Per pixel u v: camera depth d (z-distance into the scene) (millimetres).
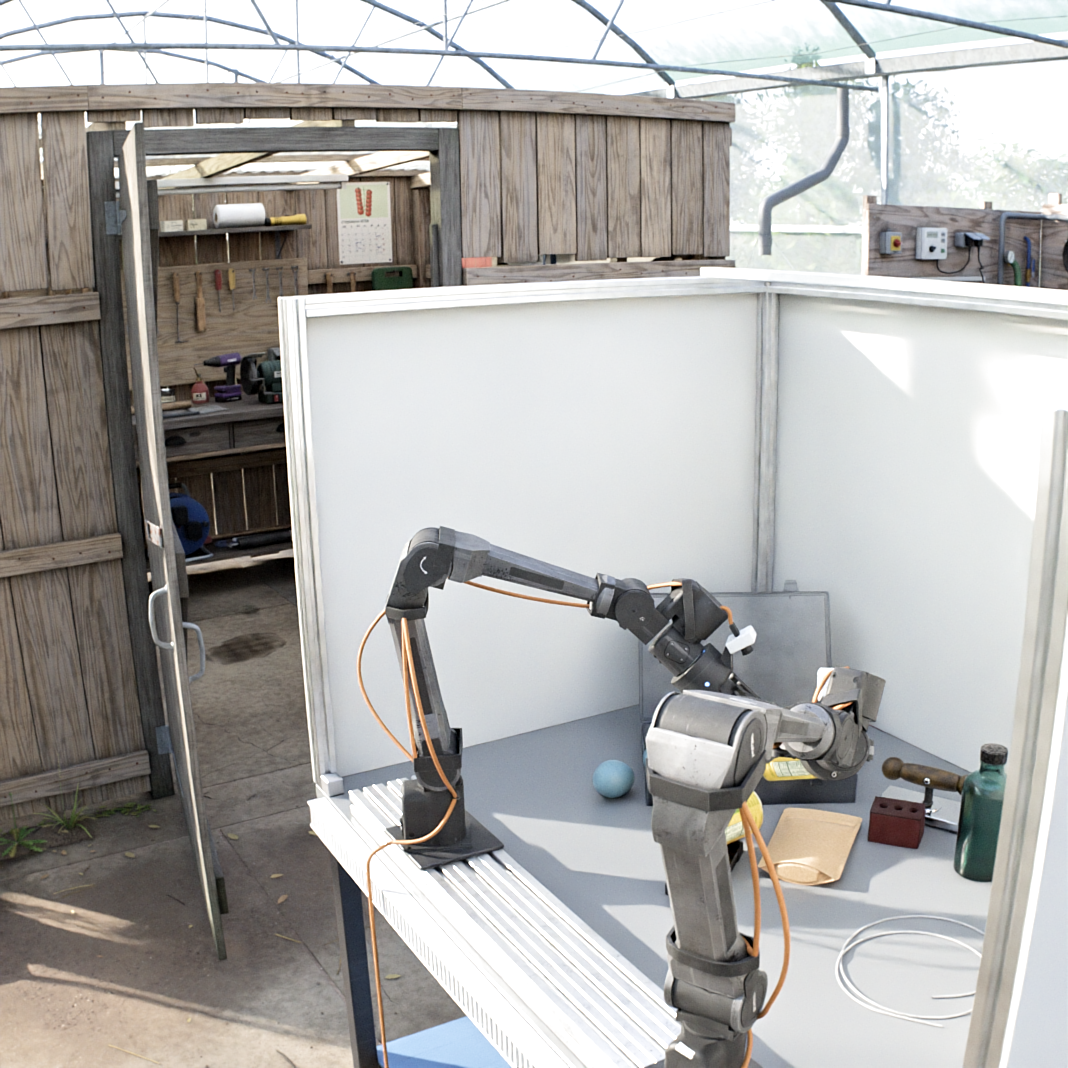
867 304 1953
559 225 3863
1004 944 691
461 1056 2055
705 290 2057
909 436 1918
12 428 3090
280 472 6104
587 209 3907
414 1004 2568
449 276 3693
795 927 1488
